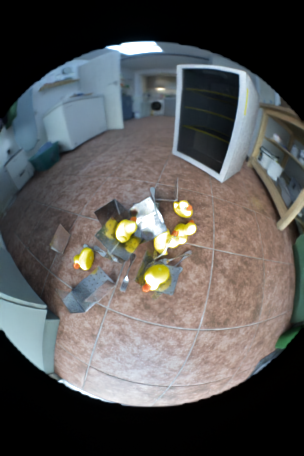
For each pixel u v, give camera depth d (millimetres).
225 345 209
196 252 448
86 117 1060
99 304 337
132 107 2496
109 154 958
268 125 434
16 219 559
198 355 207
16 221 547
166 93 2983
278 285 298
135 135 1322
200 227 512
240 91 157
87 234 494
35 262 394
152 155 903
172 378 139
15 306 87
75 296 338
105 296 354
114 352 224
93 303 332
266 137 555
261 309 262
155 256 403
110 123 1606
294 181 418
